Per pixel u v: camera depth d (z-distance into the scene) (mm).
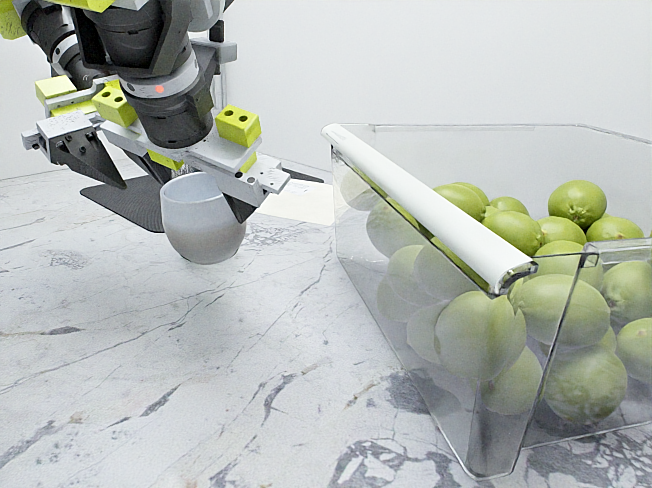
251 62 1089
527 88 711
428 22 781
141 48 292
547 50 678
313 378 412
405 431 361
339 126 543
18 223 695
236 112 360
